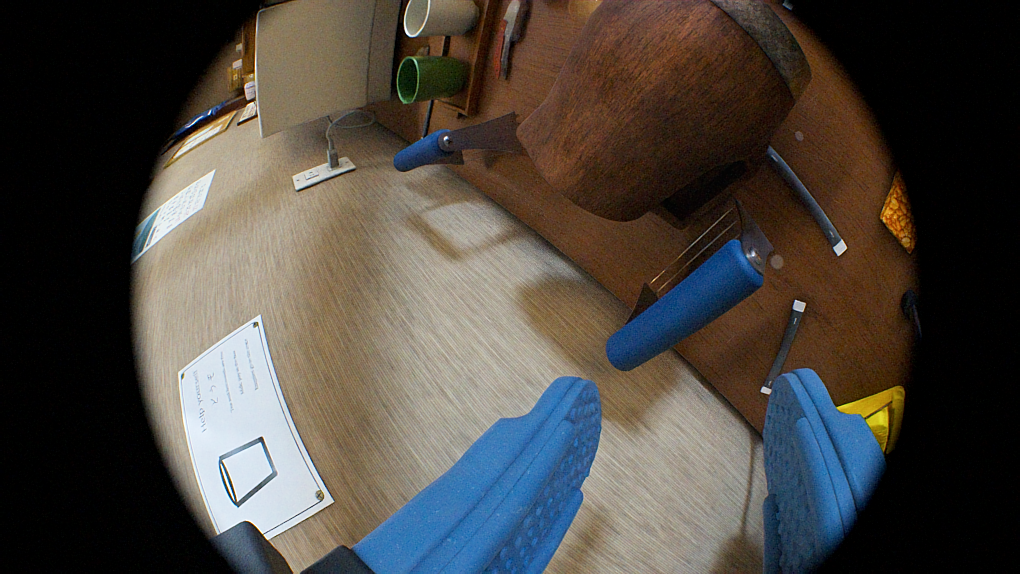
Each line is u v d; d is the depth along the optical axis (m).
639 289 0.305
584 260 0.344
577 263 0.354
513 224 0.401
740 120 0.090
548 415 0.060
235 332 0.198
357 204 0.367
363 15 0.275
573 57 0.123
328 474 0.160
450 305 0.291
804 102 0.101
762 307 0.206
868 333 0.117
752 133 0.096
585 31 0.108
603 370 0.279
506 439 0.053
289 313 0.236
